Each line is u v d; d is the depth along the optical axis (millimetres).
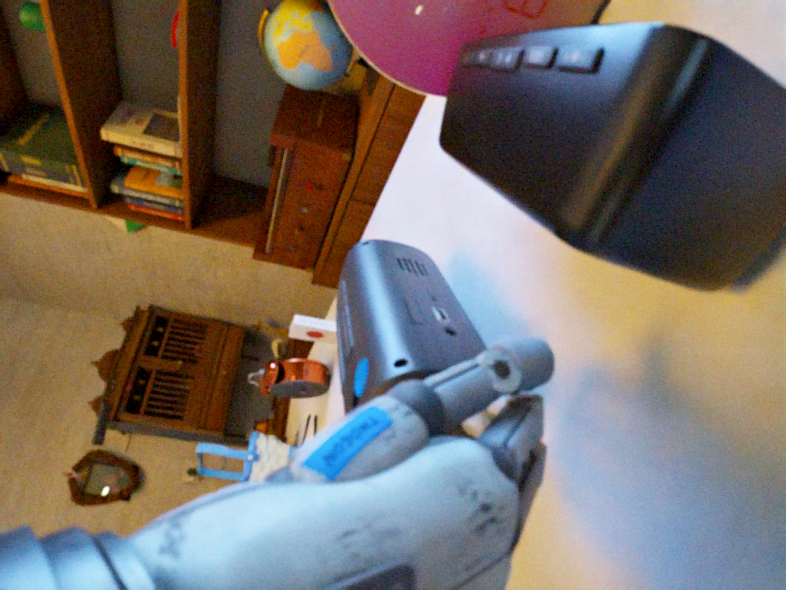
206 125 1201
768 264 116
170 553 65
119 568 58
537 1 210
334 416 682
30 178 1163
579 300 198
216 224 1374
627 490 149
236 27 1061
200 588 61
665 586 124
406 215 517
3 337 2099
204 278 2044
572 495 174
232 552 65
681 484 129
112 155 1257
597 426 170
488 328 275
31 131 1130
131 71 1150
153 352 2368
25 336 2149
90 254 1883
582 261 201
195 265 1956
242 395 2439
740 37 133
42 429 1953
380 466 87
